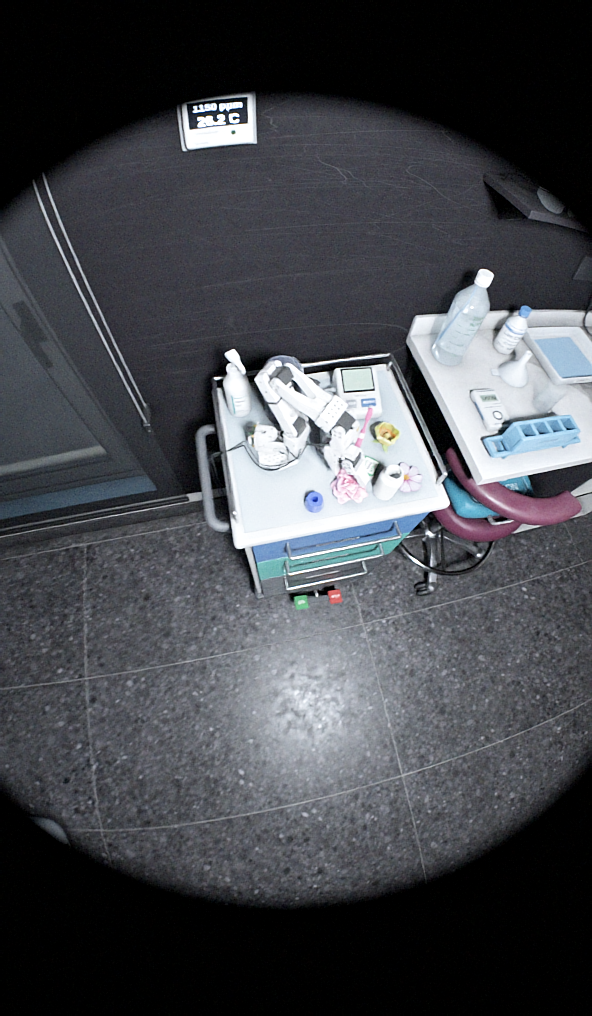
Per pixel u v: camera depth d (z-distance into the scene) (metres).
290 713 1.347
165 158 0.499
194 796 1.212
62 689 1.357
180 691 1.373
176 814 1.181
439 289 0.850
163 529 1.666
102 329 0.766
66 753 1.253
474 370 0.916
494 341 0.953
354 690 1.385
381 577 1.582
